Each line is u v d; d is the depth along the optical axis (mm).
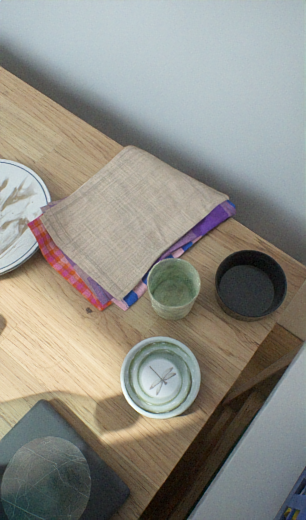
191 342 566
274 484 500
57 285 601
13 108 726
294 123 550
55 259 613
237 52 523
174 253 607
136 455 515
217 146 691
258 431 522
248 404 910
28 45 839
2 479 489
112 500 478
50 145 695
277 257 609
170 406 524
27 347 569
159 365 547
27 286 602
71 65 792
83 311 586
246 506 492
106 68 727
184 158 782
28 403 541
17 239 619
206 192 648
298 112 532
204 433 1353
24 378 554
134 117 787
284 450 513
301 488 494
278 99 537
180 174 666
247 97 568
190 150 750
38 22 755
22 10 759
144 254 604
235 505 492
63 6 675
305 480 497
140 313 583
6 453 500
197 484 855
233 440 884
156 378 541
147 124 777
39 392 546
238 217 816
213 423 1364
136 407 514
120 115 814
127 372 537
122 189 649
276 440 518
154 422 529
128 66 684
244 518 487
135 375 542
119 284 590
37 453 498
